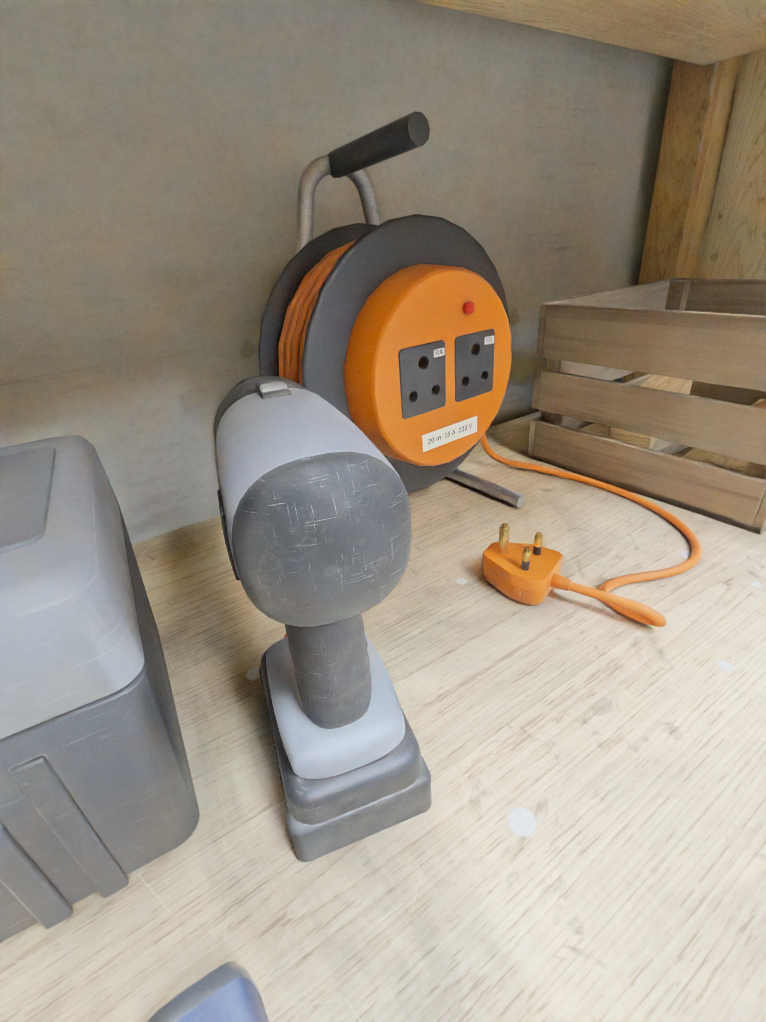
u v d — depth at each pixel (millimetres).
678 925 210
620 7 500
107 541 226
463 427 452
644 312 480
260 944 214
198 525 559
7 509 215
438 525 523
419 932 215
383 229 371
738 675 324
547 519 518
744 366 428
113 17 412
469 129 634
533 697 321
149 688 206
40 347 473
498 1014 189
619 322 503
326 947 212
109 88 429
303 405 185
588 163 767
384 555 158
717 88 713
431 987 198
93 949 216
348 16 509
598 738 292
